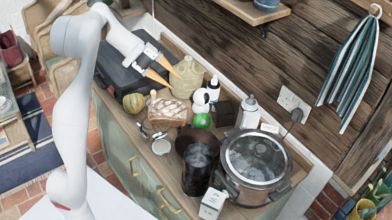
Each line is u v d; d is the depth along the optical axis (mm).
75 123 693
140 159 1370
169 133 1313
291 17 1015
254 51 1241
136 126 1325
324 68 987
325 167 1153
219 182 1066
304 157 1212
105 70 1387
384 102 832
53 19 2352
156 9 1745
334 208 1179
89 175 1170
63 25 610
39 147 2247
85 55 637
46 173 2102
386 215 1369
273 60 1172
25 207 1885
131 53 939
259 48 1209
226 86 1475
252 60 1272
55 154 2221
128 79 1352
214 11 1339
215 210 976
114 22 933
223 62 1438
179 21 1601
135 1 1905
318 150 1152
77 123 697
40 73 2861
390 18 698
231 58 1388
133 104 1314
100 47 1506
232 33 1306
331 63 914
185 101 1455
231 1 987
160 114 1271
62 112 678
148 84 1417
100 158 2249
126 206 1095
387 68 785
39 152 2214
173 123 1313
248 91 1373
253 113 1195
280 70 1165
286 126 1256
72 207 778
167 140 1287
